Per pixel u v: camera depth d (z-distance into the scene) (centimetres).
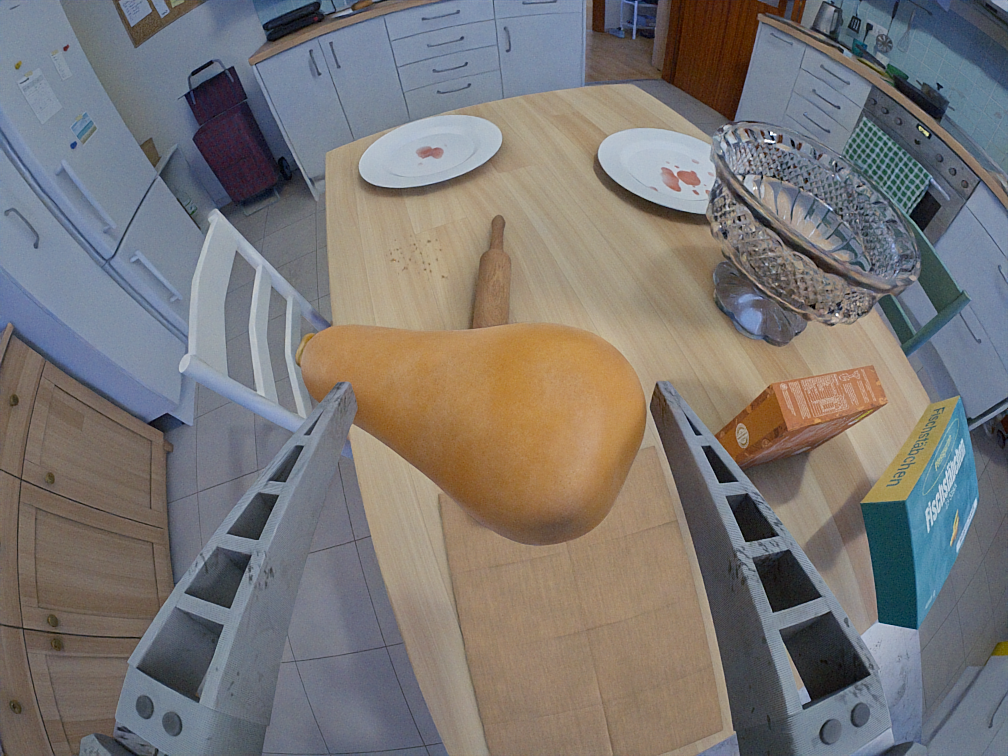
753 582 5.3
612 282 45.1
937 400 103.5
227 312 152.4
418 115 162.7
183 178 166.6
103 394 89.1
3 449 38.5
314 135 149.8
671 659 26.6
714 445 8.3
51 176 46.0
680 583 29.7
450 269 47.9
